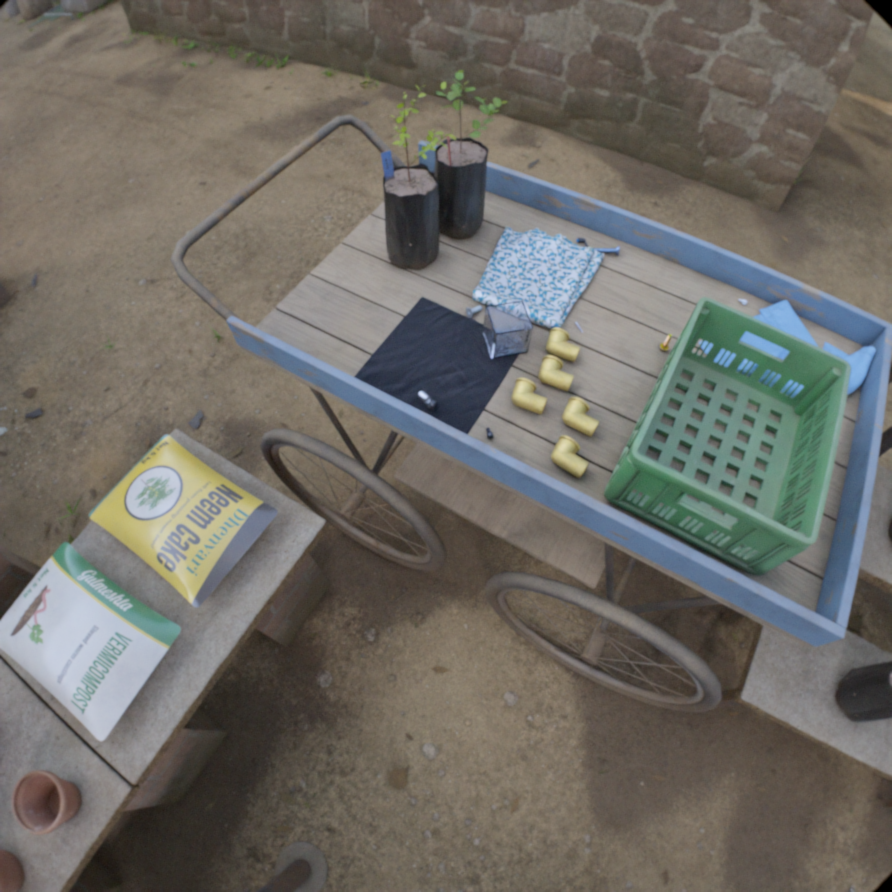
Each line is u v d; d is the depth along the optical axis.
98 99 3.236
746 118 2.279
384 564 1.673
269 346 1.047
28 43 3.994
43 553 1.687
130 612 1.049
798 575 0.875
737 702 1.227
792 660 1.174
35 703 1.023
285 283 2.286
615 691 1.427
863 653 1.173
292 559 1.185
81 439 1.909
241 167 2.729
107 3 4.307
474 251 1.268
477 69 2.788
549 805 1.344
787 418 1.017
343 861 1.278
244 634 1.114
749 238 2.444
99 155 2.859
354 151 2.781
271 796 1.354
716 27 2.044
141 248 2.421
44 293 2.300
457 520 1.746
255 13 3.166
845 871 1.206
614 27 2.274
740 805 1.323
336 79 3.200
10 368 2.084
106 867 1.244
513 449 1.000
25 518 1.751
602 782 1.369
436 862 1.281
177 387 2.019
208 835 1.301
